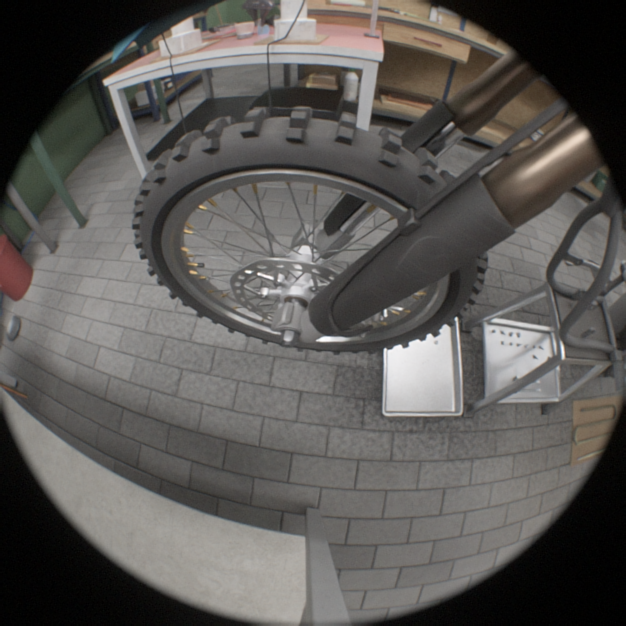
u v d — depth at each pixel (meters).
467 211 0.227
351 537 0.668
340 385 0.905
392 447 0.814
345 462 0.791
